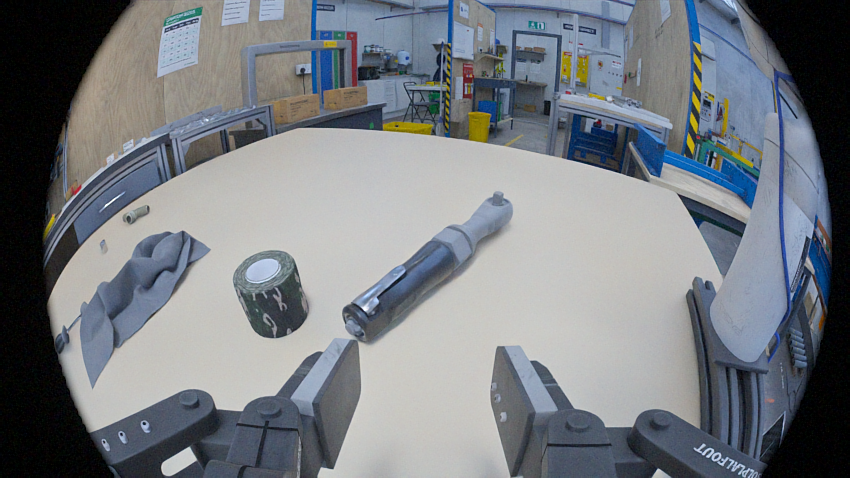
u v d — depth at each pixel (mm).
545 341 230
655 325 235
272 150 772
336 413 64
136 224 404
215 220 402
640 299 268
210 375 179
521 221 403
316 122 1353
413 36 6087
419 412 179
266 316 208
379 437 161
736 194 687
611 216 432
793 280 84
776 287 102
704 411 137
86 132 427
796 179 65
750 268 134
